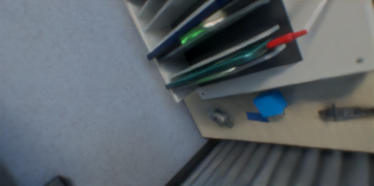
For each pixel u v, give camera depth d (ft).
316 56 0.538
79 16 1.122
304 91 0.766
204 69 0.611
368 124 0.661
